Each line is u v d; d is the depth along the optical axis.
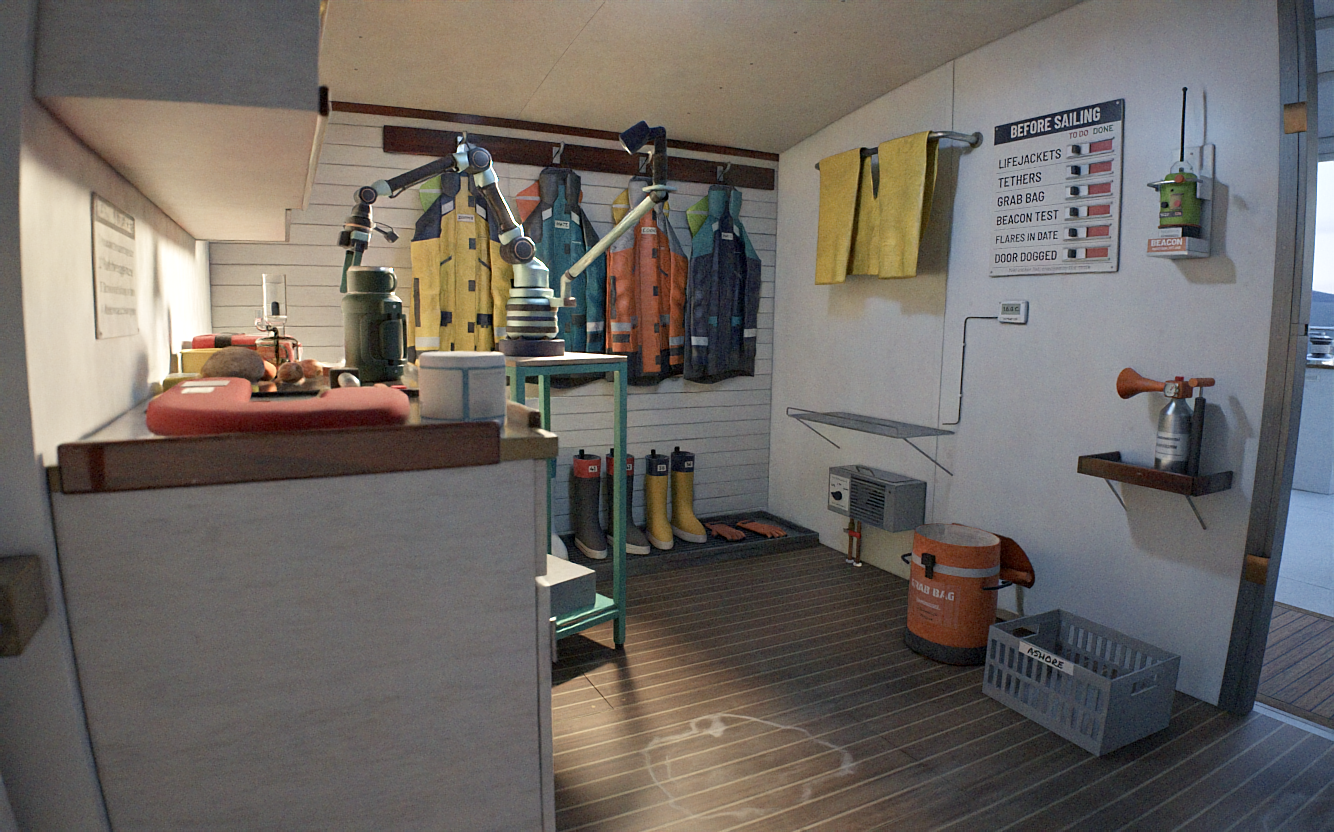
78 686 0.714
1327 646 2.098
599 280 2.979
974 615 2.056
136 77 0.676
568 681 1.981
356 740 0.856
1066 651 1.989
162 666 0.751
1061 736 1.698
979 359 2.457
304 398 1.238
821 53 2.410
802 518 3.353
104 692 0.726
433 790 0.907
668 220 3.102
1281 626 2.274
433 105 2.636
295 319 2.564
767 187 3.346
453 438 0.862
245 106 0.726
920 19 2.173
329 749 0.843
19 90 0.607
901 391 2.778
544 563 0.952
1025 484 2.321
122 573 0.725
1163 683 1.672
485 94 2.587
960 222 2.493
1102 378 2.073
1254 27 1.621
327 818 0.850
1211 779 1.484
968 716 1.806
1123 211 1.983
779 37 2.288
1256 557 1.701
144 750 0.749
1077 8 2.040
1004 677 1.858
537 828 0.980
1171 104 1.833
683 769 1.590
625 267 2.943
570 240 2.914
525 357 1.954
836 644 2.231
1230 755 1.569
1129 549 2.018
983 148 2.388
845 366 3.047
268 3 0.721
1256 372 1.701
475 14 2.053
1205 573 1.828
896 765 1.602
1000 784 1.519
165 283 1.488
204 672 0.772
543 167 2.896
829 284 2.858
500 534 0.908
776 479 3.516
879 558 2.925
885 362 2.844
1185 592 1.876
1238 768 1.515
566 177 2.849
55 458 0.714
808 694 1.926
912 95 2.642
